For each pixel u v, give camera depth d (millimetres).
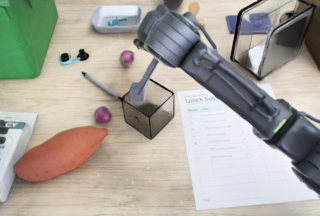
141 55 851
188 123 703
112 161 653
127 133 695
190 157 650
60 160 595
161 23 465
